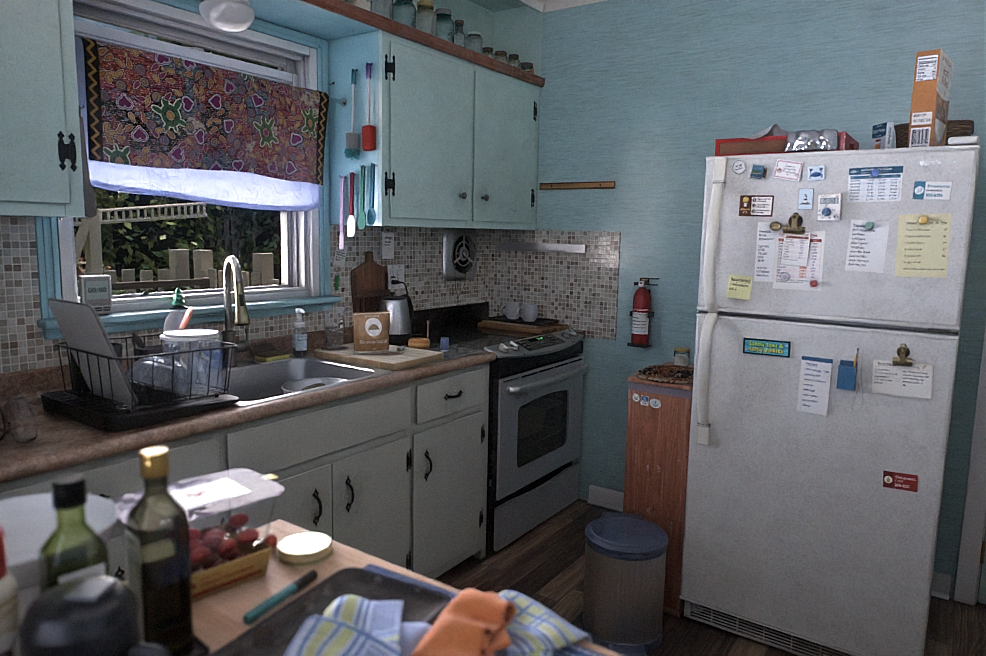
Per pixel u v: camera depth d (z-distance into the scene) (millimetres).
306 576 980
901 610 2067
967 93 2540
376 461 2343
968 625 2532
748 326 2246
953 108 2568
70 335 1763
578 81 3436
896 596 2071
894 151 1966
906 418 2012
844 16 2743
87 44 1938
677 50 3138
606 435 3535
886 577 2082
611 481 3544
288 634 836
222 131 2295
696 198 3152
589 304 3512
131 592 653
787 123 2901
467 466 2791
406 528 2508
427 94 2833
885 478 2057
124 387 1717
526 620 870
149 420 1709
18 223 1936
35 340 1999
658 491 2539
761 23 2923
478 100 3121
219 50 2480
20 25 1629
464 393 2727
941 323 1940
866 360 2057
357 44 2682
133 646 633
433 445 2594
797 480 2203
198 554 939
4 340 1934
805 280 2133
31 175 1676
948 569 2719
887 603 2087
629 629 2296
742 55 2979
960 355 2629
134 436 1632
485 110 3171
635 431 2570
